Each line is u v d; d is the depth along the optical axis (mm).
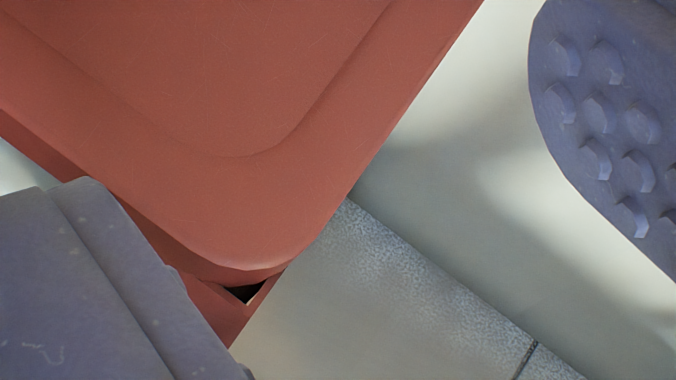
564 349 1261
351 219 1256
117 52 666
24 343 78
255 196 663
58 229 84
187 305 80
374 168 1203
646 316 1155
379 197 1233
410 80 709
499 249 1195
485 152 1102
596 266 1139
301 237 663
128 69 665
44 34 657
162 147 656
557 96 106
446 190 1170
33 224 84
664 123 97
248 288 741
